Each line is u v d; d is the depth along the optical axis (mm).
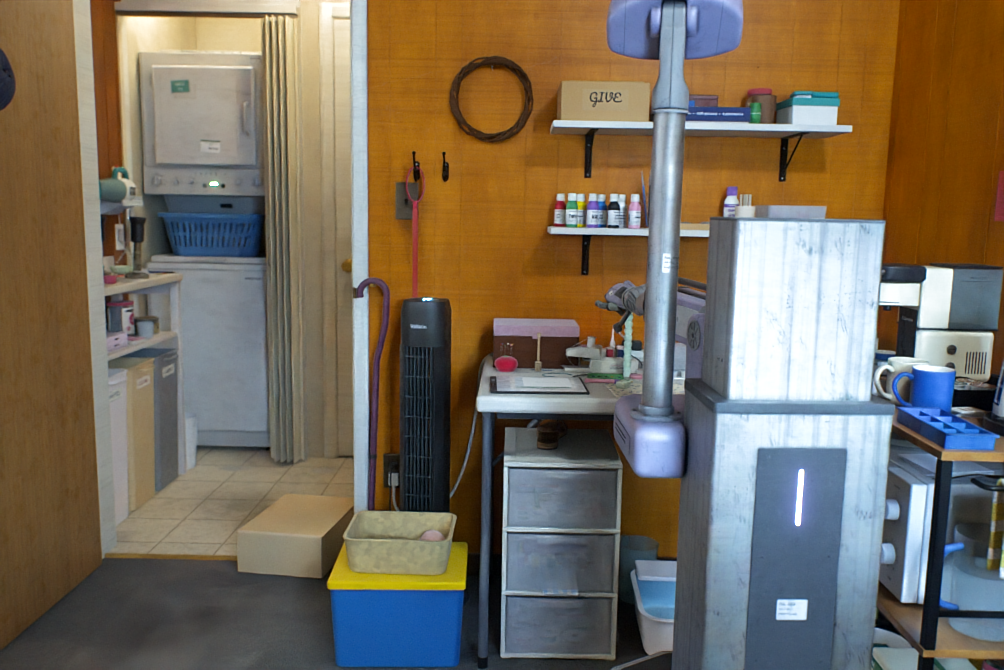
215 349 4070
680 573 1415
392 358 2686
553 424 2519
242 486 3619
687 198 2606
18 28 2259
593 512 2254
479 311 2662
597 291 2650
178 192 3983
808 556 1257
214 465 3906
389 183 2608
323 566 2722
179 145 3923
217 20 4621
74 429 2589
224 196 4204
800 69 2549
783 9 2524
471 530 2765
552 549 2438
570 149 2588
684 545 1391
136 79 3916
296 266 3847
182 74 3877
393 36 2546
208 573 2755
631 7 1345
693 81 2556
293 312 3834
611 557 2763
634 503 2747
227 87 3884
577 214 2476
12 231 2249
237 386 4095
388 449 2729
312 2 3760
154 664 2202
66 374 2537
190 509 3333
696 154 2587
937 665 1675
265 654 2262
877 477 1245
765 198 2604
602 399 2071
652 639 2219
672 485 2738
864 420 1232
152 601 2553
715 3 1317
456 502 2752
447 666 2209
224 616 2467
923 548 1612
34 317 2361
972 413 1681
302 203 3864
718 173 2595
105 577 2711
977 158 2080
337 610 2170
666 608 2495
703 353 1376
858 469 1243
